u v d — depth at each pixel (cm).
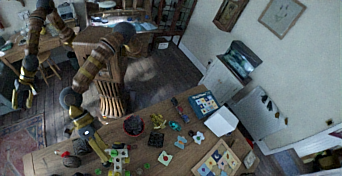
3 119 61.1
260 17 114.5
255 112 153.0
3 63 53.3
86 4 104.5
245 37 144.0
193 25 215.3
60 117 105.0
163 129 71.1
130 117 58.8
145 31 134.6
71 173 37.7
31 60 25.1
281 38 102.8
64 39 49.0
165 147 64.4
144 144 61.9
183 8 193.6
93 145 26.4
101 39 30.7
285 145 126.1
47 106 103.6
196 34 217.7
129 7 155.7
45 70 115.5
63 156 38.1
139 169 50.3
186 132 74.3
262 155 157.9
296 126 109.9
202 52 221.5
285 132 125.1
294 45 93.5
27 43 23.6
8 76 60.3
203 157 65.5
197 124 80.3
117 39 32.9
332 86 65.0
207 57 215.6
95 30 60.3
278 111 125.5
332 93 65.8
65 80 134.9
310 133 92.5
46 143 80.5
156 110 77.8
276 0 89.6
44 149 37.2
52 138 87.2
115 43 32.1
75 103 25.0
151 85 181.3
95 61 28.9
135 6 149.8
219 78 169.0
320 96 78.8
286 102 118.9
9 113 69.3
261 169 140.5
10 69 64.1
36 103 97.5
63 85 129.4
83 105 126.6
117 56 62.4
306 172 151.4
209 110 85.7
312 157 149.0
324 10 52.1
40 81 115.4
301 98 100.3
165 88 186.1
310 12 64.9
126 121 57.1
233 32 156.3
